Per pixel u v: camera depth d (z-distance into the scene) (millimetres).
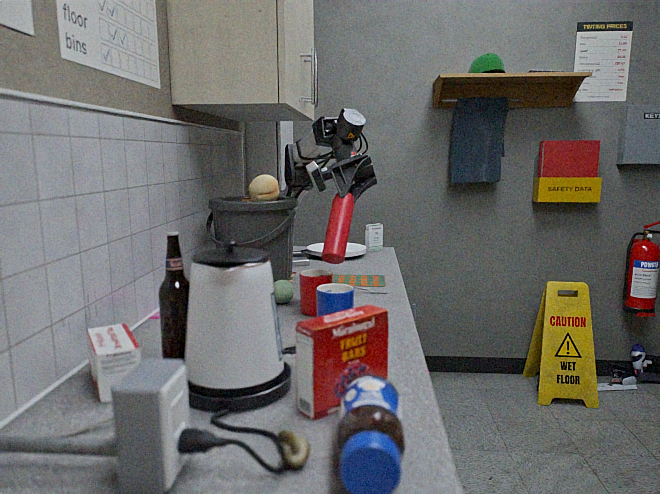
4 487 586
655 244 2732
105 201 999
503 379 2972
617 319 2951
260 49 1311
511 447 2282
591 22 2682
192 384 780
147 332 1098
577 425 2467
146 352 987
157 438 550
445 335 3036
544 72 2533
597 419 2522
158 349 1002
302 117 1834
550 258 2915
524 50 2730
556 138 2798
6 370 728
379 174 2896
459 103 2708
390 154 2872
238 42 1311
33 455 649
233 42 1312
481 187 2871
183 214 1423
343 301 1050
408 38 2758
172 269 884
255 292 766
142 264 1166
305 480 598
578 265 2911
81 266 917
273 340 796
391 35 2761
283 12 1293
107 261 1009
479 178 2750
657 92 2723
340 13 2759
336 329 733
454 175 2780
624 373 2838
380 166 2887
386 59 2785
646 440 2336
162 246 1279
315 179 1283
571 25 2693
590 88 2739
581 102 2757
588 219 2863
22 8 764
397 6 2734
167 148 1304
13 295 741
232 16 1301
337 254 1146
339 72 2813
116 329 883
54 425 721
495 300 2978
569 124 2781
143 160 1166
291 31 1414
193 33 1315
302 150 1507
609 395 2773
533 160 2826
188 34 1316
